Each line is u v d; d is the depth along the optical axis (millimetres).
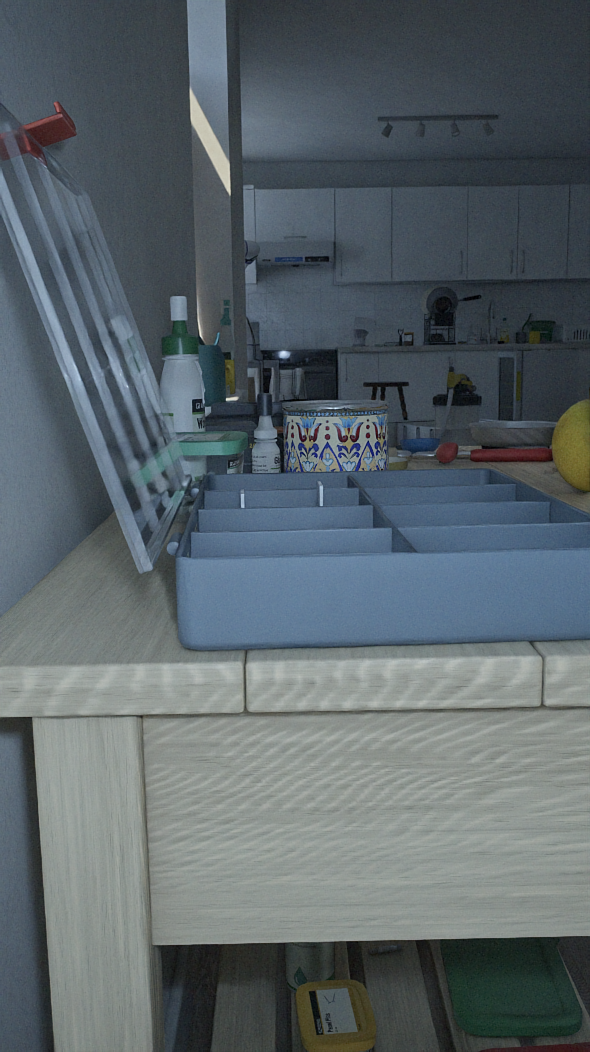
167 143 1357
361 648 411
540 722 428
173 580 541
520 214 7845
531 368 6979
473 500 621
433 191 7806
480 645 412
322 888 441
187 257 1617
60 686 396
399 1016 1005
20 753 562
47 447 639
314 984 962
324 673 396
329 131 6992
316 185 8092
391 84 5793
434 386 7816
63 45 709
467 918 445
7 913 531
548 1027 911
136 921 429
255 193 7792
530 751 431
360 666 396
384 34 4881
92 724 412
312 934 445
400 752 430
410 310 8272
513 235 7873
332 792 433
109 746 414
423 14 4601
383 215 7833
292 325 8282
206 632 405
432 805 435
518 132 7123
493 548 478
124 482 426
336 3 4438
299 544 473
